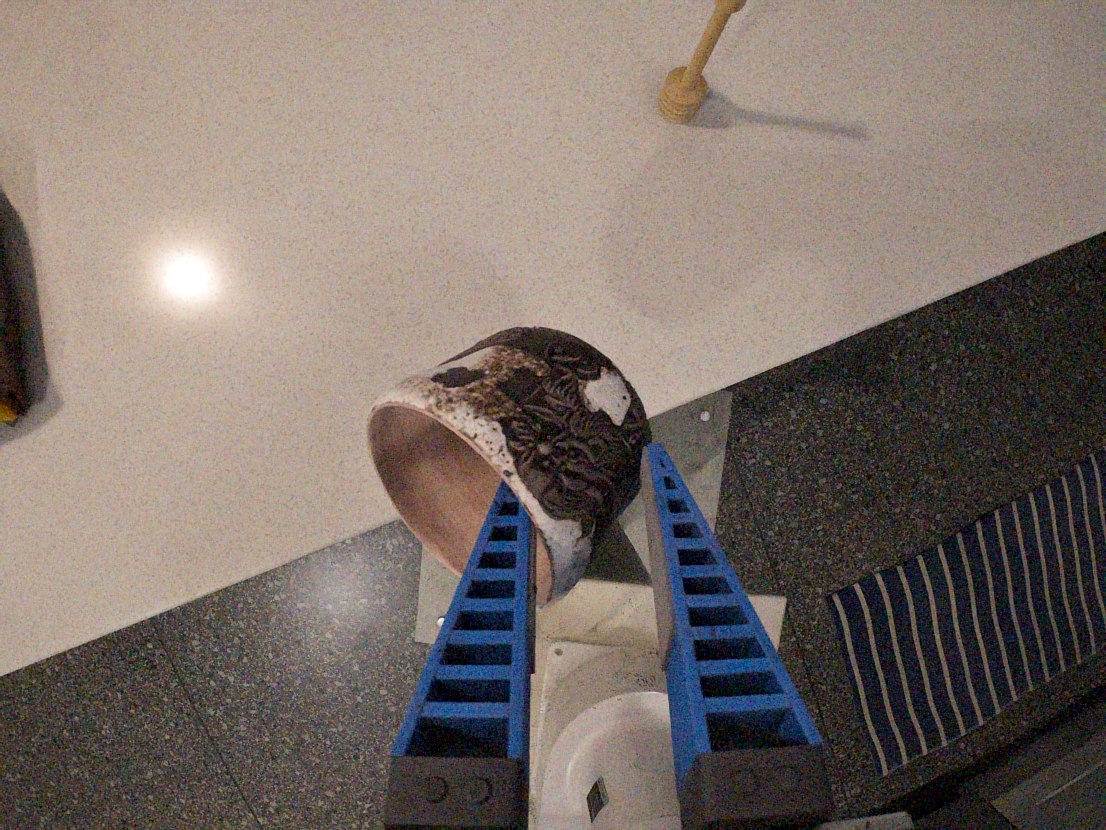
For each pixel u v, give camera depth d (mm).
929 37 320
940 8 318
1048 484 1268
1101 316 1255
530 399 168
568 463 163
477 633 132
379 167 319
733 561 1270
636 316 328
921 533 1277
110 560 330
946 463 1268
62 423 324
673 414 1234
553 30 316
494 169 321
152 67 311
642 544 1250
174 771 1276
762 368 331
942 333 1249
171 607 333
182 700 1264
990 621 1290
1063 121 325
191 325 322
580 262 325
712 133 322
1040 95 323
